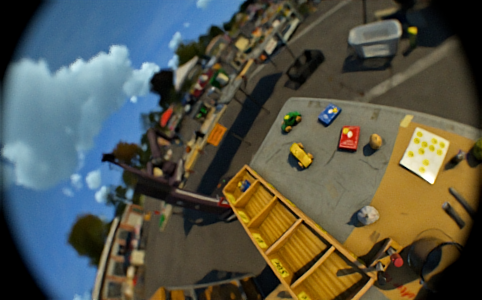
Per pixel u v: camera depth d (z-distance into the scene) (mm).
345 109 439
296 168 533
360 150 346
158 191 1040
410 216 158
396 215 190
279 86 2166
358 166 335
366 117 357
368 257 196
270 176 627
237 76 1748
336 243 262
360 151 345
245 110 2785
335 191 367
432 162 145
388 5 675
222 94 2014
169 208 1824
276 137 707
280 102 1967
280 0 3122
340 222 309
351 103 423
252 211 598
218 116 1678
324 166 436
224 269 1347
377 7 840
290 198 493
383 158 275
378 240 199
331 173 404
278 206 506
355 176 332
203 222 2227
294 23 2602
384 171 261
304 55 1772
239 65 2015
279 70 2395
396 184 220
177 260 2386
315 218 379
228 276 1243
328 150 447
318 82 1487
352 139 367
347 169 362
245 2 38049
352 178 338
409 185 188
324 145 468
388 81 742
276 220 481
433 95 380
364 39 939
